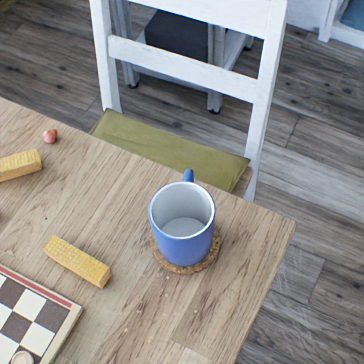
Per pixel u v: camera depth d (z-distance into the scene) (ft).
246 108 5.782
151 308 2.118
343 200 5.103
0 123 2.682
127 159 2.525
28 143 2.602
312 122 5.646
